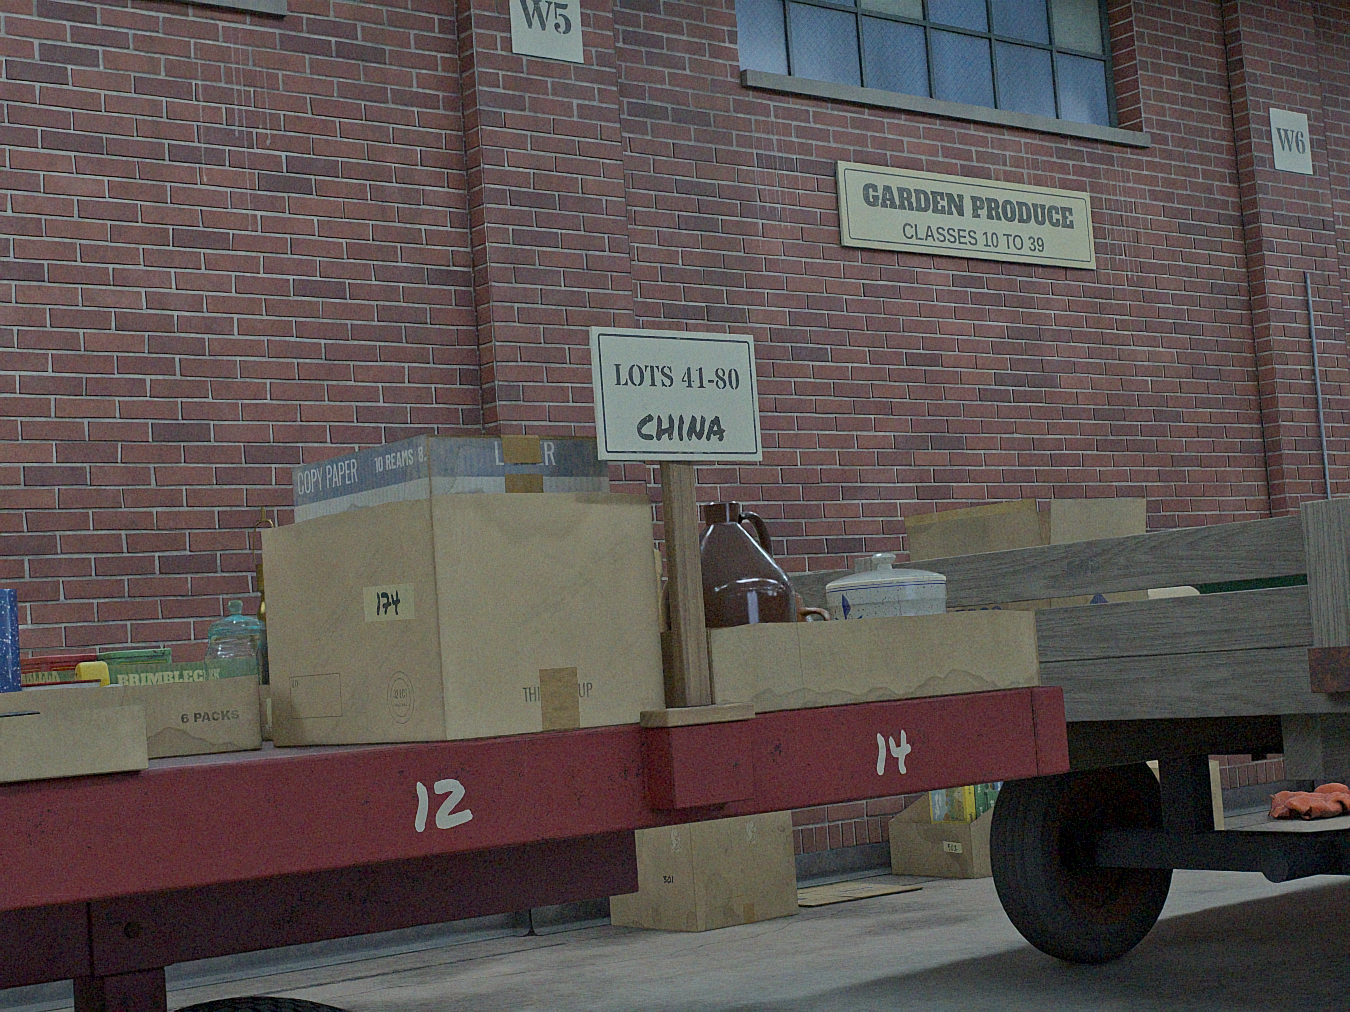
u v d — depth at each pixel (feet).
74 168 20.407
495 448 7.036
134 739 5.971
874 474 26.663
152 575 20.463
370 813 6.460
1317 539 12.672
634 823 7.080
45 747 5.802
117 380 20.435
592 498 7.147
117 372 20.459
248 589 21.071
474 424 22.990
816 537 25.951
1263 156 32.089
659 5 25.274
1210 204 31.663
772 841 22.370
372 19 22.708
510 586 6.893
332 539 7.213
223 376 21.149
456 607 6.752
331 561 7.222
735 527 7.946
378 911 8.837
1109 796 18.009
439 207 23.009
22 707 6.885
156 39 21.081
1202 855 16.609
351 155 22.365
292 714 7.453
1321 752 13.200
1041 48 30.380
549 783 6.884
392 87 22.795
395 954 21.489
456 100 23.282
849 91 26.981
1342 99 34.190
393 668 6.913
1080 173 29.838
